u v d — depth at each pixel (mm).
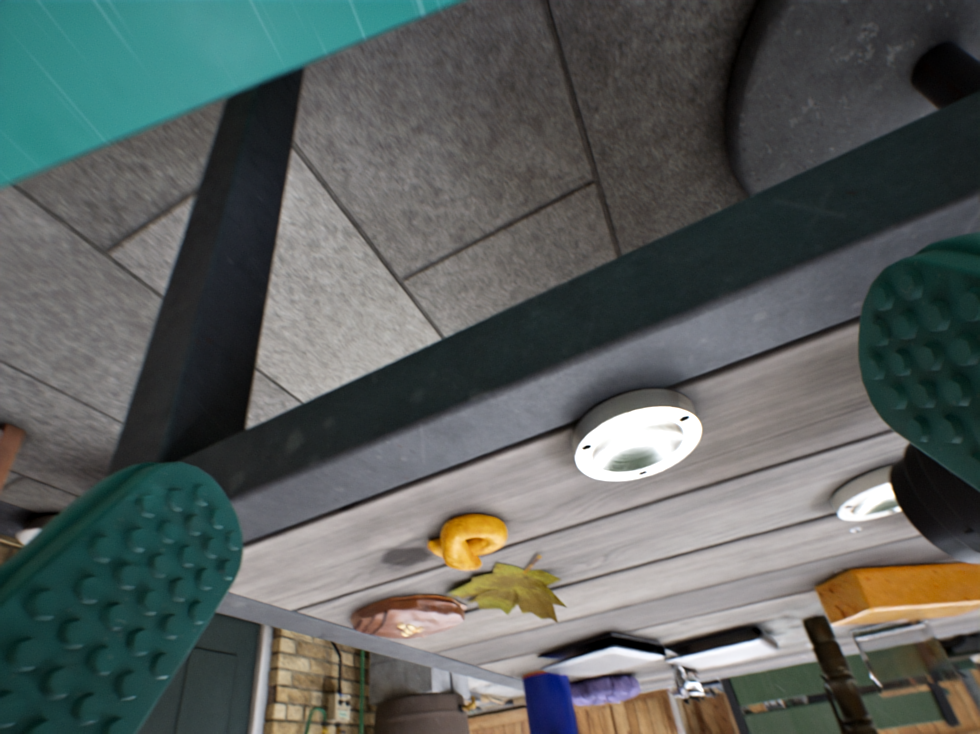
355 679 2879
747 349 179
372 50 685
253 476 224
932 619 659
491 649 516
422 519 259
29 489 1422
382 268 965
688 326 166
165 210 833
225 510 77
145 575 61
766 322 169
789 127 774
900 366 56
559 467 231
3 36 216
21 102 236
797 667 1189
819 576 431
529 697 640
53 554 52
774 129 777
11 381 1091
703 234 173
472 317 1090
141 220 839
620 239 972
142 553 61
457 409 189
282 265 936
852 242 148
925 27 671
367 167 810
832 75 716
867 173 155
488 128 782
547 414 197
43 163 258
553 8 670
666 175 877
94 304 959
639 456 217
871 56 696
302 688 2518
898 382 58
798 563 392
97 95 237
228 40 226
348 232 897
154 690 59
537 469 230
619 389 189
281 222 868
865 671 1130
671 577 385
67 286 922
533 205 894
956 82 656
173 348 326
